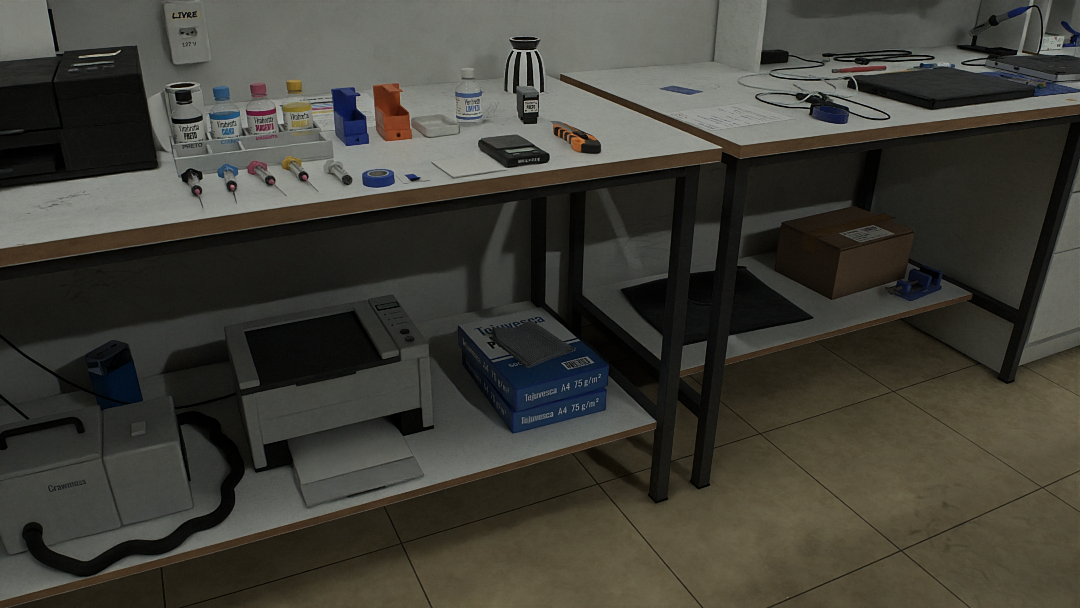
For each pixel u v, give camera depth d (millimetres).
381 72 1798
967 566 1585
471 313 2112
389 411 1591
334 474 1494
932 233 2372
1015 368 2187
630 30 2018
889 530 1681
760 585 1545
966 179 2232
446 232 2029
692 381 2204
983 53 2392
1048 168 2007
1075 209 2000
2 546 1328
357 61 1766
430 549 1628
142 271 1749
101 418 1410
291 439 1589
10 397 1732
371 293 2009
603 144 1411
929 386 2187
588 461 1889
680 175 1428
